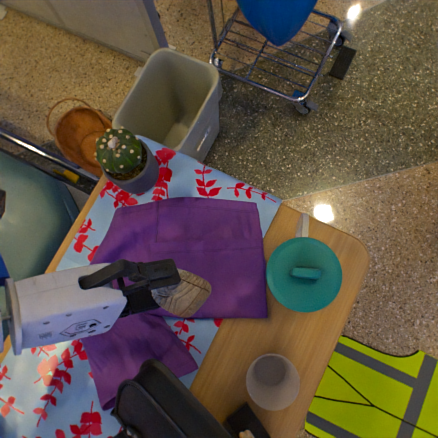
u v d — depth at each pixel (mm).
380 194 1543
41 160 1701
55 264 686
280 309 637
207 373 624
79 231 696
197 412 498
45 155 1121
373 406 1367
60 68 1802
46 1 1666
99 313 373
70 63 1804
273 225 670
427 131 1586
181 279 439
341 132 1616
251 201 677
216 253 662
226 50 1751
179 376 613
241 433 484
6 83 1807
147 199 699
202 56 1754
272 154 1619
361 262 644
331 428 1361
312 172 1587
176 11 1821
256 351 625
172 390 503
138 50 1691
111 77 1768
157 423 489
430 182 1537
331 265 479
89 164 1668
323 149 1605
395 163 1567
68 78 1786
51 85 1785
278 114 1658
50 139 1721
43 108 1760
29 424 627
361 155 1586
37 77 1801
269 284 481
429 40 1679
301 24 1293
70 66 1800
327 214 1542
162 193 699
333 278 475
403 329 1421
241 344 630
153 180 680
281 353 621
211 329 637
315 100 1659
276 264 485
